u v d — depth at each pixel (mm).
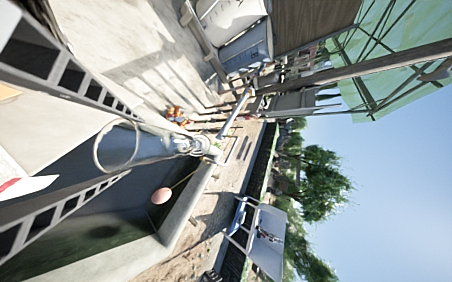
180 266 1518
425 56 1001
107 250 464
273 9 1385
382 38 2535
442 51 947
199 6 1110
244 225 3043
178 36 1162
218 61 1463
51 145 239
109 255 448
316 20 1365
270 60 1420
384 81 2232
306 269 4956
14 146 207
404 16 2168
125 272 422
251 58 1396
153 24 958
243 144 3010
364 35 3304
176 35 1142
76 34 638
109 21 740
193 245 1698
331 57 4858
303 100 1421
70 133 258
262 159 4269
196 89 1443
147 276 1134
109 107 67
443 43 927
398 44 2133
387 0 2711
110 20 744
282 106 1569
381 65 1153
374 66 1179
